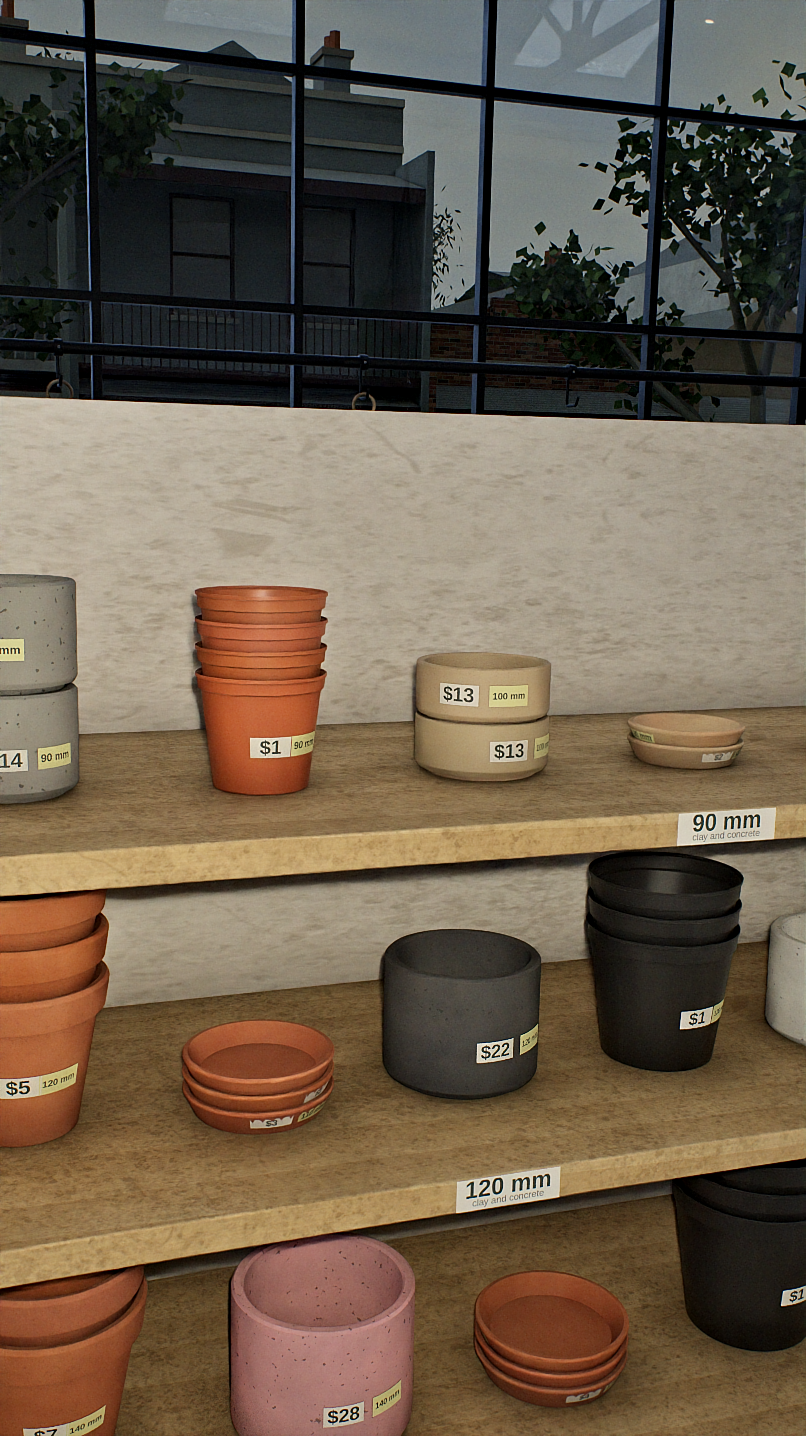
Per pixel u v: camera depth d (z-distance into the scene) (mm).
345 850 869
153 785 987
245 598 928
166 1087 1064
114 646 1169
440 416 1227
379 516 1225
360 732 1204
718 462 1323
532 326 3593
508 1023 1044
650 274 3680
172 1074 1087
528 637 1290
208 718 968
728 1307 1188
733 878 1140
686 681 1352
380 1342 1033
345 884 1273
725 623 1355
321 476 1202
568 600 1297
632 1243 1352
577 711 1320
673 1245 1351
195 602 1185
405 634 1251
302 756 972
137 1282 1013
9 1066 945
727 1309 1189
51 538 1138
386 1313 1040
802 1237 1160
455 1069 1040
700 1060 1118
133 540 1160
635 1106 1050
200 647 955
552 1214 1401
